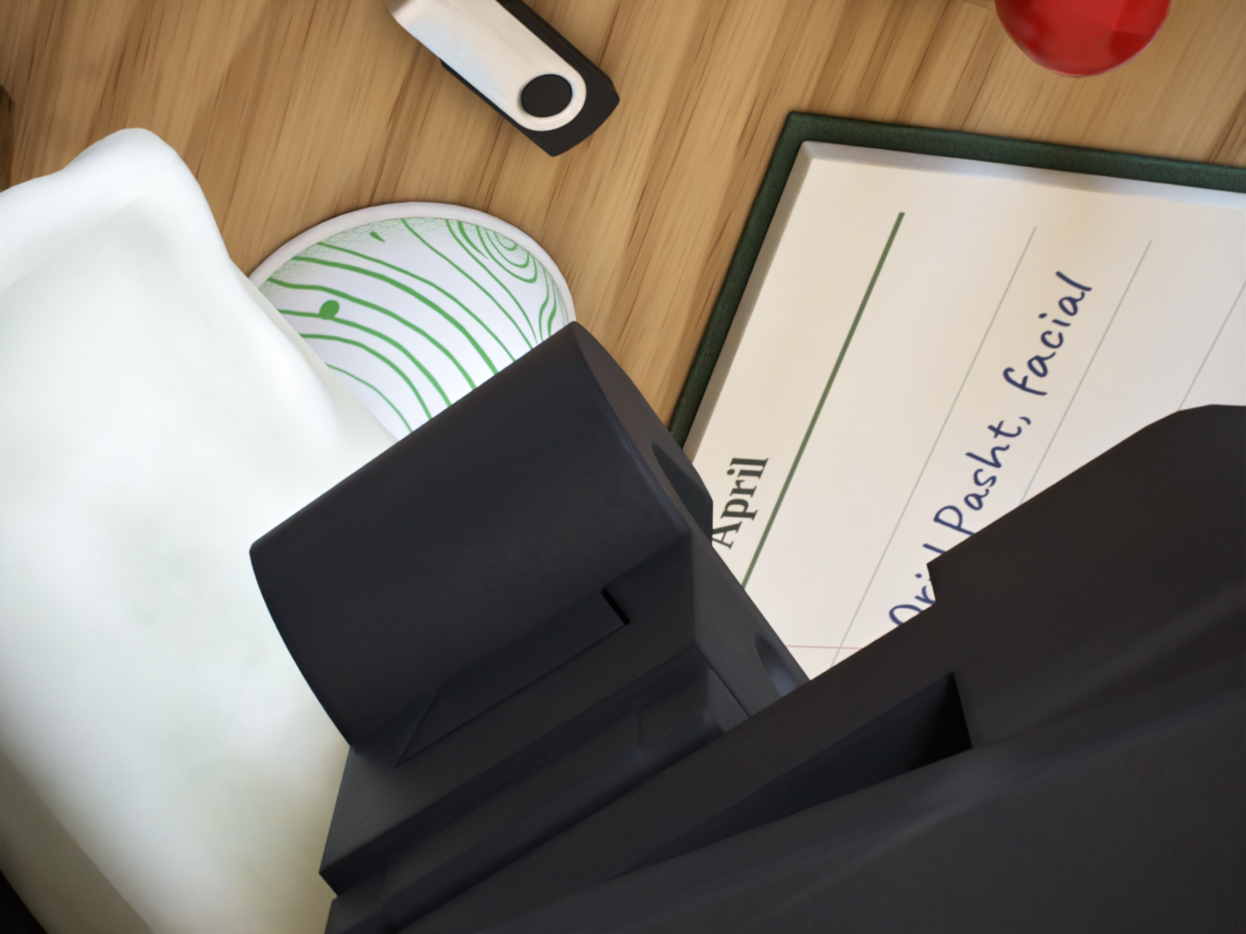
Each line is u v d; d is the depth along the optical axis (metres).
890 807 0.075
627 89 0.518
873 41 0.525
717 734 0.097
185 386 0.170
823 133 0.534
